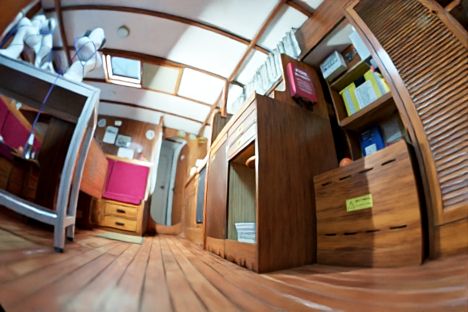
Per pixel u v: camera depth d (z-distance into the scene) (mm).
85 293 219
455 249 291
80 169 775
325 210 845
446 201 384
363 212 655
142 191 2357
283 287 491
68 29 1140
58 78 516
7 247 149
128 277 427
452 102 396
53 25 662
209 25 1564
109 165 2300
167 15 1382
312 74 1438
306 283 508
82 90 608
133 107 2771
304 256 810
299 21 1450
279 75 1698
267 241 761
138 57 1809
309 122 1171
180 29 1584
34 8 567
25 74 378
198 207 1937
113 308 213
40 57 697
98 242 841
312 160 1059
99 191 1386
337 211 779
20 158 651
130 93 2440
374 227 590
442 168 421
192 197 2535
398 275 365
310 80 1287
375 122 1181
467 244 253
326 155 1135
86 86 623
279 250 769
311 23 1338
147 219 2648
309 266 762
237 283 546
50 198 670
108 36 1464
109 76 2025
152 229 2626
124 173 2352
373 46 744
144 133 3118
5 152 545
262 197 830
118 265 522
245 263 795
